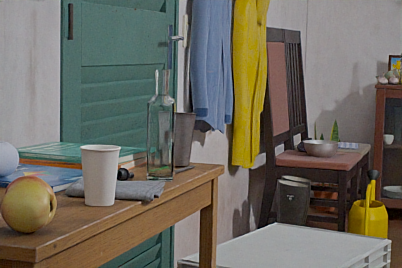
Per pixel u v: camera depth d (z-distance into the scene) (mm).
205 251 1933
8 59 1963
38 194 1174
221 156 3675
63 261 1230
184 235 3254
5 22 1942
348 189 4818
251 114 3792
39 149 1901
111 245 1393
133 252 2817
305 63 5343
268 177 4055
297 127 4661
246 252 2330
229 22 3373
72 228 1236
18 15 1995
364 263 2345
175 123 1860
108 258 1384
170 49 2984
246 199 4128
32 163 1839
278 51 4240
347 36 5241
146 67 2804
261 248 2380
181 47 3102
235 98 3685
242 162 3752
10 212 1165
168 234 3080
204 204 1869
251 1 3655
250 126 3795
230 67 3404
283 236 2539
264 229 2631
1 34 1928
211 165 1926
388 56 5173
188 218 3289
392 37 5155
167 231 3068
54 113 2192
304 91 4849
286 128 4338
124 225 1441
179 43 3079
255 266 2183
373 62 5206
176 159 1867
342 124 5303
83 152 1404
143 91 2824
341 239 2516
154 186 1530
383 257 2493
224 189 3749
